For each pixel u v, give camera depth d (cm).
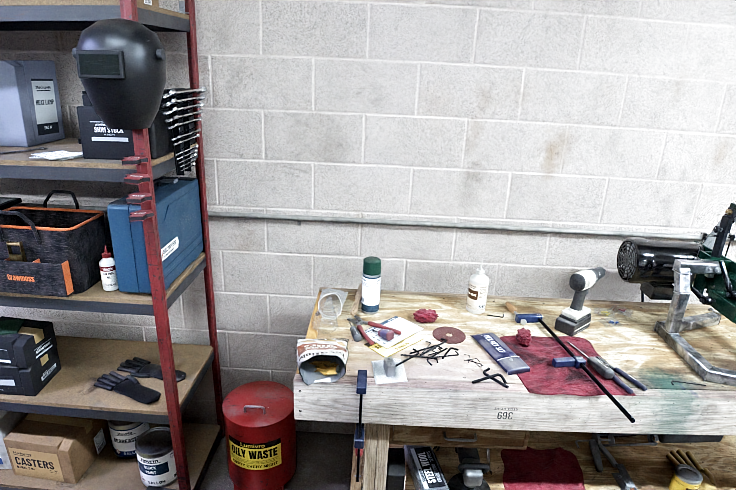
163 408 181.8
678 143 192.3
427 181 201.0
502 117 191.2
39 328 185.7
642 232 203.4
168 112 155.7
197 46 185.2
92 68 120.7
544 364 151.8
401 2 178.1
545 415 141.1
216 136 197.0
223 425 239.3
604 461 180.7
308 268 216.0
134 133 143.2
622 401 138.8
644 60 182.0
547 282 215.1
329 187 203.0
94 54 119.6
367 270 172.8
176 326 228.3
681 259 163.2
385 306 185.3
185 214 182.9
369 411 142.2
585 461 180.6
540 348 160.7
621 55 181.7
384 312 180.7
